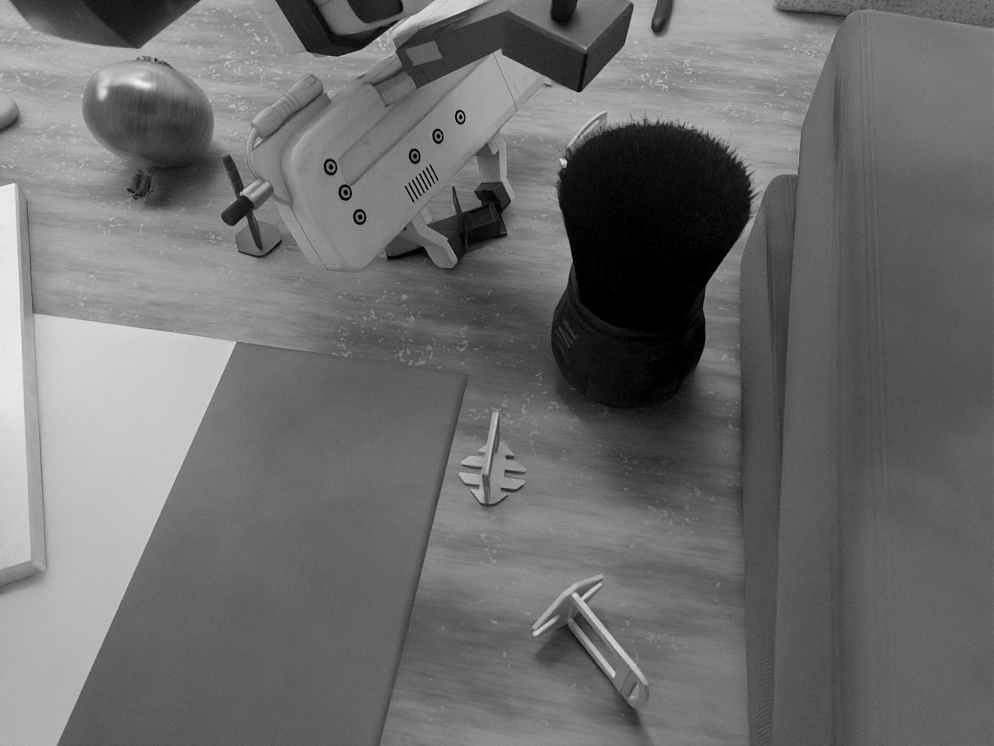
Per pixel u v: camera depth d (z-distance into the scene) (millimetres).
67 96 598
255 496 411
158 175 548
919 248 285
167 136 498
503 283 488
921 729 198
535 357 457
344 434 431
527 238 508
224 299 485
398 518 403
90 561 394
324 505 408
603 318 374
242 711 353
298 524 402
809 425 275
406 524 401
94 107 489
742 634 368
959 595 216
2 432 420
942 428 244
